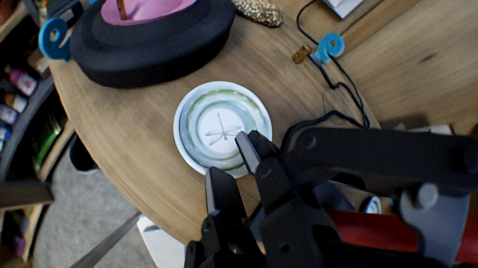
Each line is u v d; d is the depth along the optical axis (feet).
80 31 0.250
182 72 0.480
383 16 0.469
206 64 0.567
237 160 0.487
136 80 0.391
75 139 1.771
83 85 0.359
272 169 0.175
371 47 0.771
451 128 0.303
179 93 0.504
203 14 0.459
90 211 2.024
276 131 0.606
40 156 1.230
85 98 0.359
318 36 1.030
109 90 0.406
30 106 0.701
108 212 2.235
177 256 1.952
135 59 0.329
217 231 0.188
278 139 0.601
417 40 0.417
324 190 0.585
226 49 0.620
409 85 0.694
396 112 0.949
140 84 0.414
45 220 1.171
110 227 2.151
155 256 1.809
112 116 0.399
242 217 0.255
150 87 0.470
